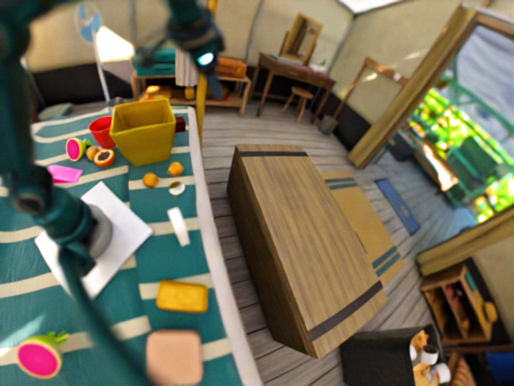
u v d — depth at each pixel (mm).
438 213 2193
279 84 2247
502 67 817
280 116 2261
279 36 1624
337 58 1976
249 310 793
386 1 1025
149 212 419
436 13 683
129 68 1390
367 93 1723
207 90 1742
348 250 648
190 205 469
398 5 950
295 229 647
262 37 1606
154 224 405
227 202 1176
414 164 3293
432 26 774
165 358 204
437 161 2928
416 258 1219
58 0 52
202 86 780
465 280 753
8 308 139
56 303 205
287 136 1949
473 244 742
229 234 1038
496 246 649
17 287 173
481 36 794
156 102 490
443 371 289
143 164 498
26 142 114
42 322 168
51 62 875
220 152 1467
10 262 189
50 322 177
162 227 407
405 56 1148
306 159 958
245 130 1788
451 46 657
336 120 2311
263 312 802
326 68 2162
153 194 455
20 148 101
